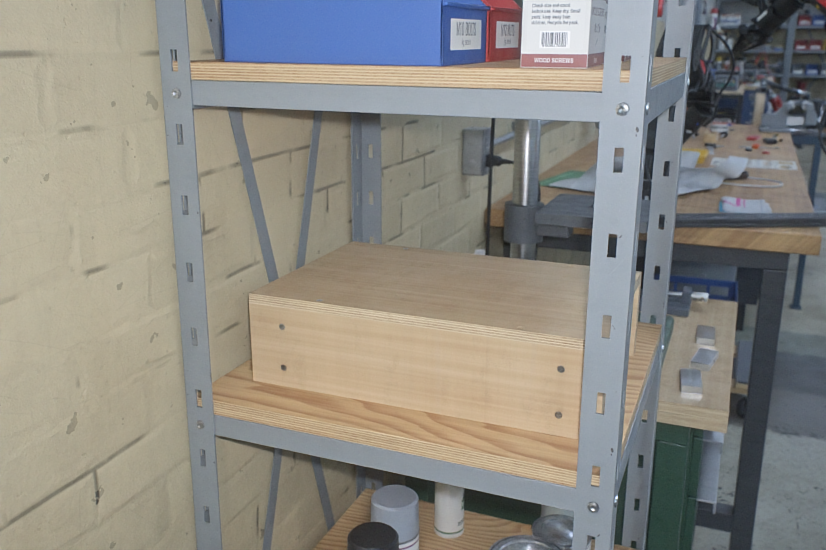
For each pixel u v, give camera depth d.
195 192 0.883
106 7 0.790
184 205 0.920
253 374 1.005
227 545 1.094
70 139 0.766
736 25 10.677
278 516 1.216
